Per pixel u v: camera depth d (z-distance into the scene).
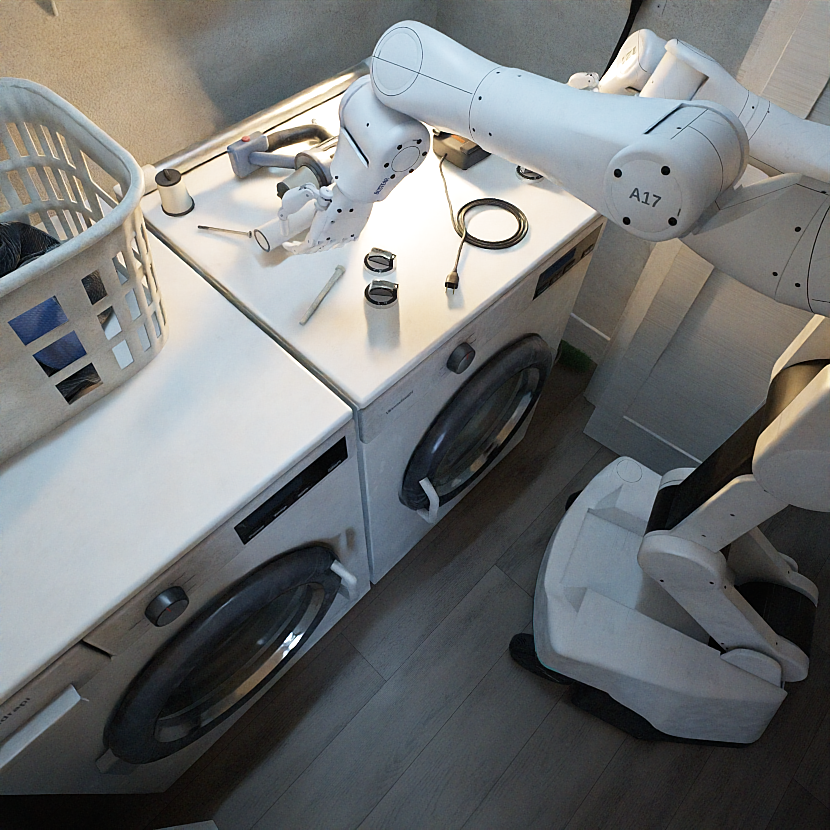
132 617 0.779
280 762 1.485
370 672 1.604
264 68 1.462
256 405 0.890
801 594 1.284
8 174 1.186
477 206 1.148
